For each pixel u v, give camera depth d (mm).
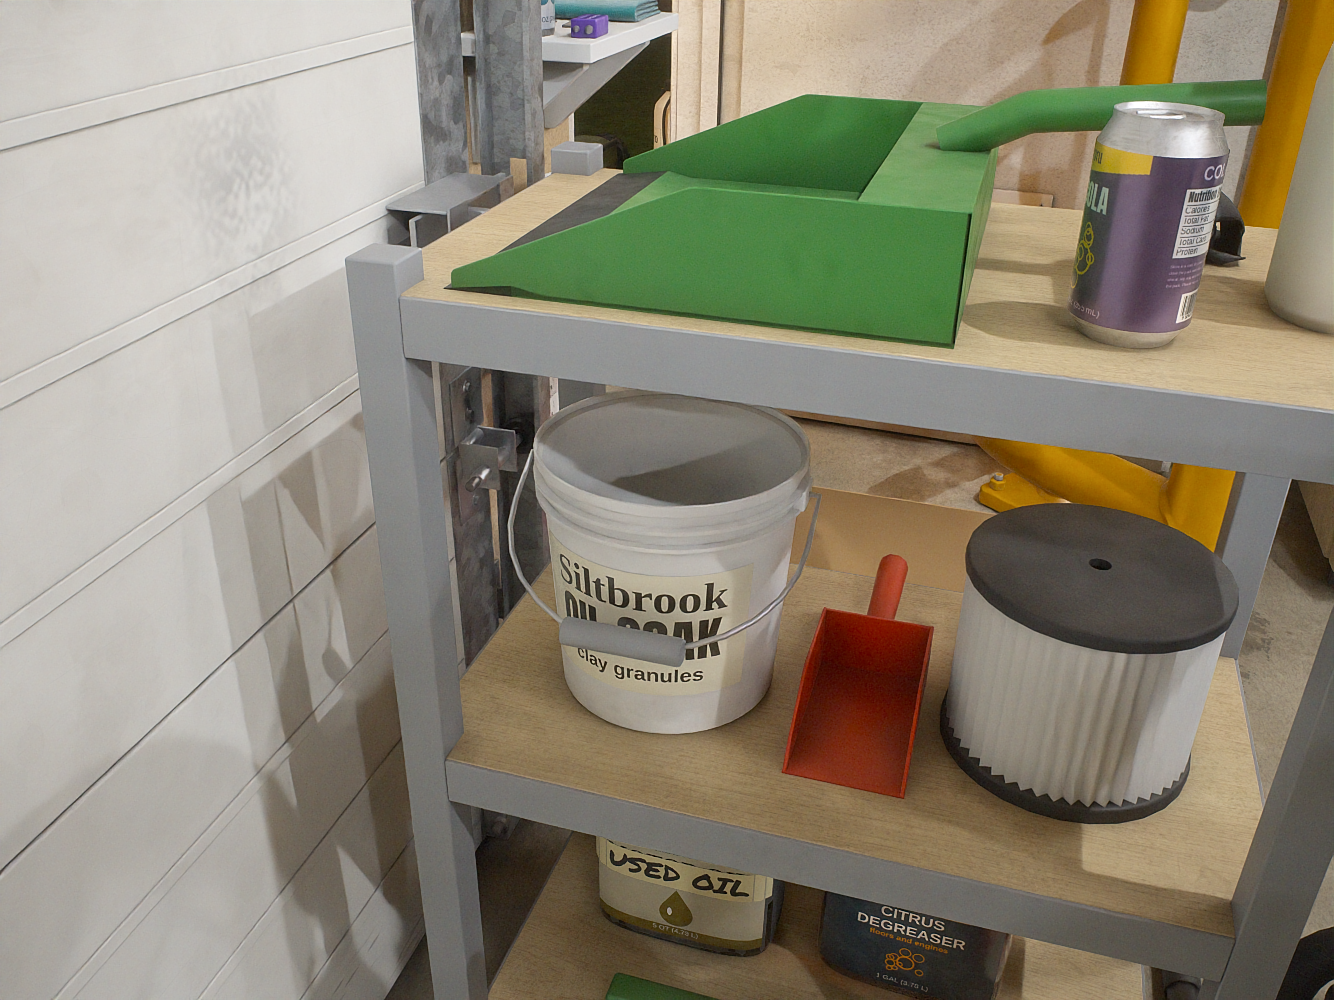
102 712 749
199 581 825
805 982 1154
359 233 954
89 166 666
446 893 943
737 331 654
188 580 813
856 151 912
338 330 947
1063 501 2178
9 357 633
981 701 839
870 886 803
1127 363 621
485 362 704
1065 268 768
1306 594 1974
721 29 2262
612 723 912
